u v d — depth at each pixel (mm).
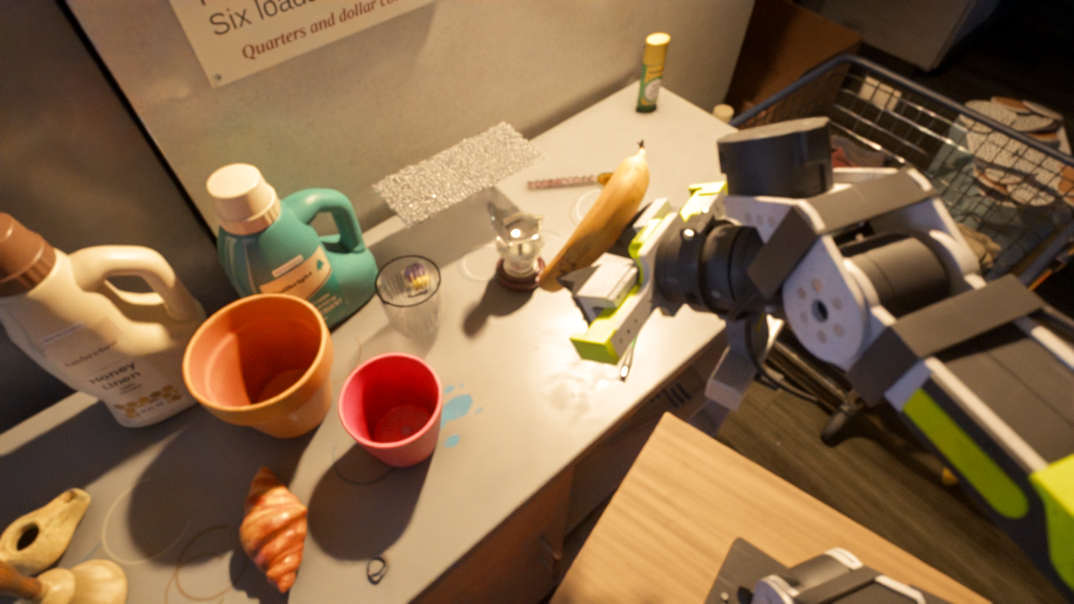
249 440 674
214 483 644
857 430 1626
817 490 1525
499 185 933
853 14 2648
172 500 633
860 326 269
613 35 1012
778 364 1757
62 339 541
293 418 619
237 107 653
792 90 1450
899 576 569
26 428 686
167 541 607
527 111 984
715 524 601
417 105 821
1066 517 201
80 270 538
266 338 673
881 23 2579
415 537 607
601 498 1036
